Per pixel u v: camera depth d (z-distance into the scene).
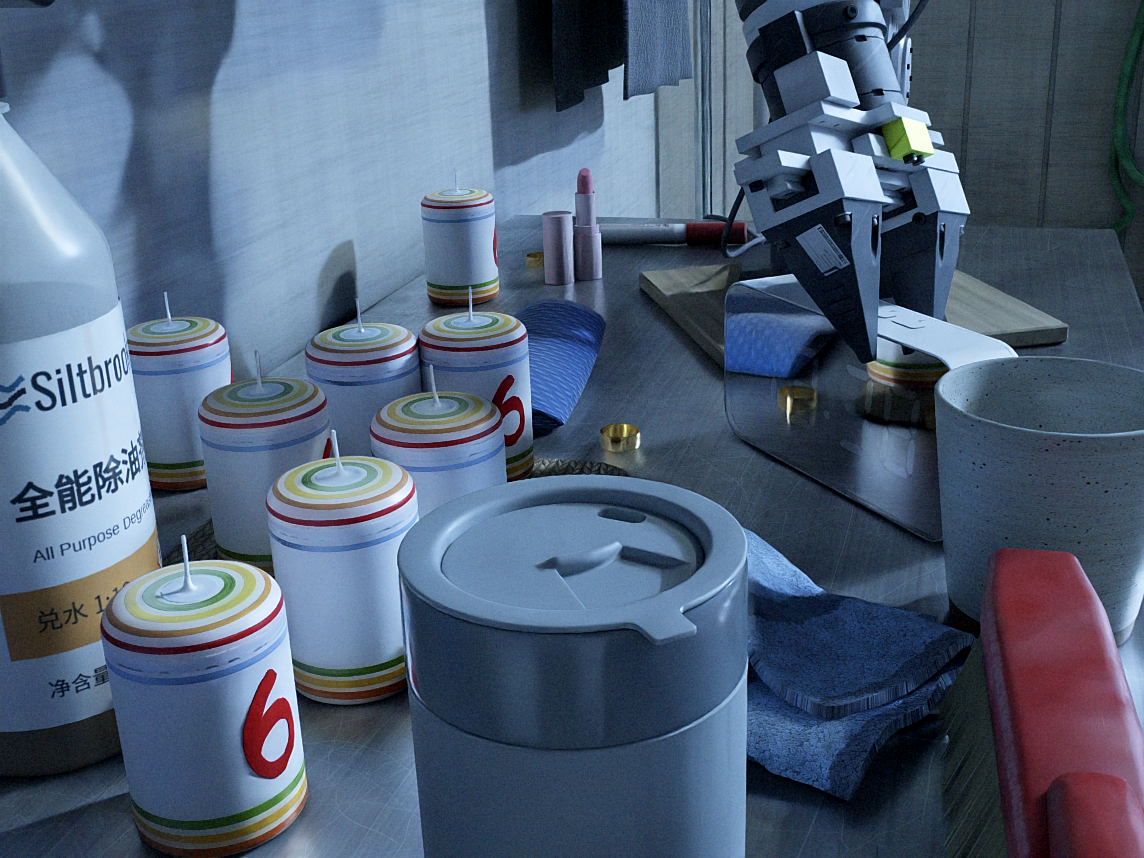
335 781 0.425
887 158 0.573
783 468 0.651
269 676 0.382
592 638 0.284
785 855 0.384
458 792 0.310
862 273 0.545
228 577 0.393
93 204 0.674
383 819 0.406
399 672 0.468
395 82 1.008
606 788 0.297
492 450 0.508
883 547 0.567
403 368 0.604
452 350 0.605
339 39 0.917
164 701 0.370
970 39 3.183
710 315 0.861
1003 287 0.943
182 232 0.751
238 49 0.795
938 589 0.530
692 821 0.311
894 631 0.468
